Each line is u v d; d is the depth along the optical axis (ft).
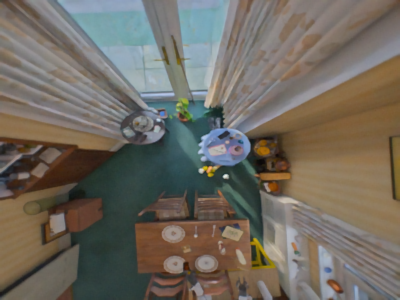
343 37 1.696
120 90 5.502
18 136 3.401
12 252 5.393
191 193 7.756
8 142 3.321
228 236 5.262
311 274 5.419
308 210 4.696
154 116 5.607
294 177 6.024
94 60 3.826
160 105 7.756
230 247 5.279
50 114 3.191
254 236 7.756
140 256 5.279
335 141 4.162
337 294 4.638
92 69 4.146
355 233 3.296
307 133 5.178
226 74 4.576
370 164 3.359
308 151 5.185
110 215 7.756
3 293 4.764
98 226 7.756
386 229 3.145
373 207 3.354
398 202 2.928
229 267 5.279
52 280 6.383
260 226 7.756
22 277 5.292
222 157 5.620
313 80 2.457
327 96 2.458
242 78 4.396
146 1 2.906
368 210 3.457
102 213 7.721
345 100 2.679
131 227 7.756
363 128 3.452
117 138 6.518
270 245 6.913
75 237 7.756
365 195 3.500
